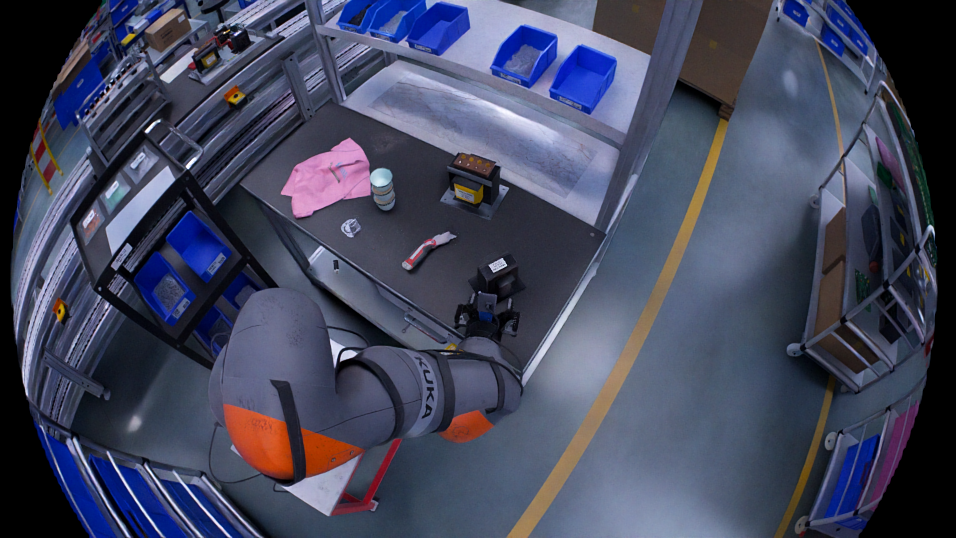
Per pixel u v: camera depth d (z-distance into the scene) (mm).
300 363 412
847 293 1327
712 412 1644
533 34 961
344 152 1342
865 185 1649
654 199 2179
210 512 1229
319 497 996
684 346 1795
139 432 1576
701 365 1749
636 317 1868
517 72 958
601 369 1762
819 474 1419
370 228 1202
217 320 1724
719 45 2112
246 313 421
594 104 911
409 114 1423
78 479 559
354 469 1057
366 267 1144
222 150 2027
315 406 417
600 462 1578
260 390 384
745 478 1483
